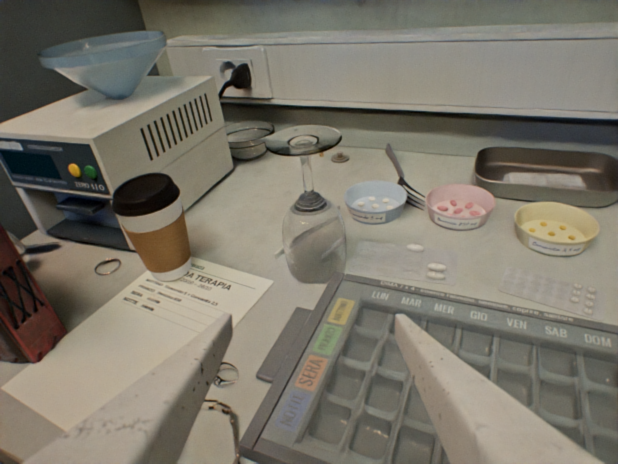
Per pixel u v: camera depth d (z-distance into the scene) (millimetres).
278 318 399
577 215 461
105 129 443
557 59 495
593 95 500
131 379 356
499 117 600
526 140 592
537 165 582
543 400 300
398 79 584
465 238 473
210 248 506
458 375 115
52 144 448
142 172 492
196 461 293
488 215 478
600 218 479
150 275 473
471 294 400
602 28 469
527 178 556
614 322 356
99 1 680
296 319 373
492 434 87
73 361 379
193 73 722
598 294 383
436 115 631
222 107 780
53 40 624
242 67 646
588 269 412
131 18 740
